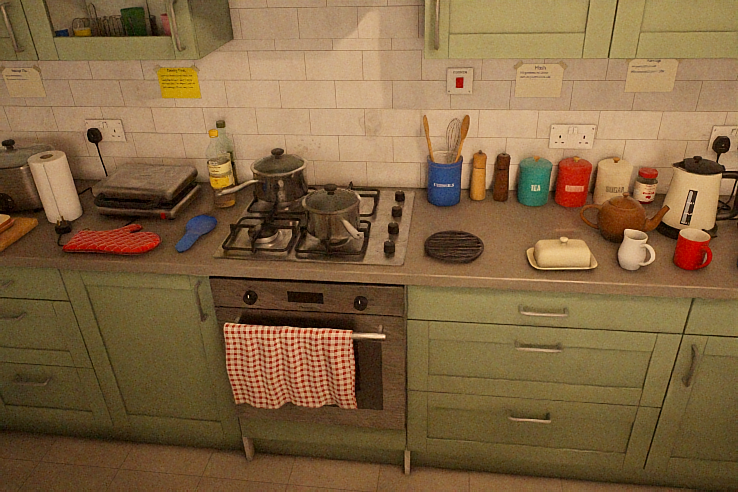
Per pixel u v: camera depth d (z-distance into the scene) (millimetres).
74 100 2218
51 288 1935
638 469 1997
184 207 2082
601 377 1831
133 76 2140
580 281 1643
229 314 1861
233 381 1917
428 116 2071
